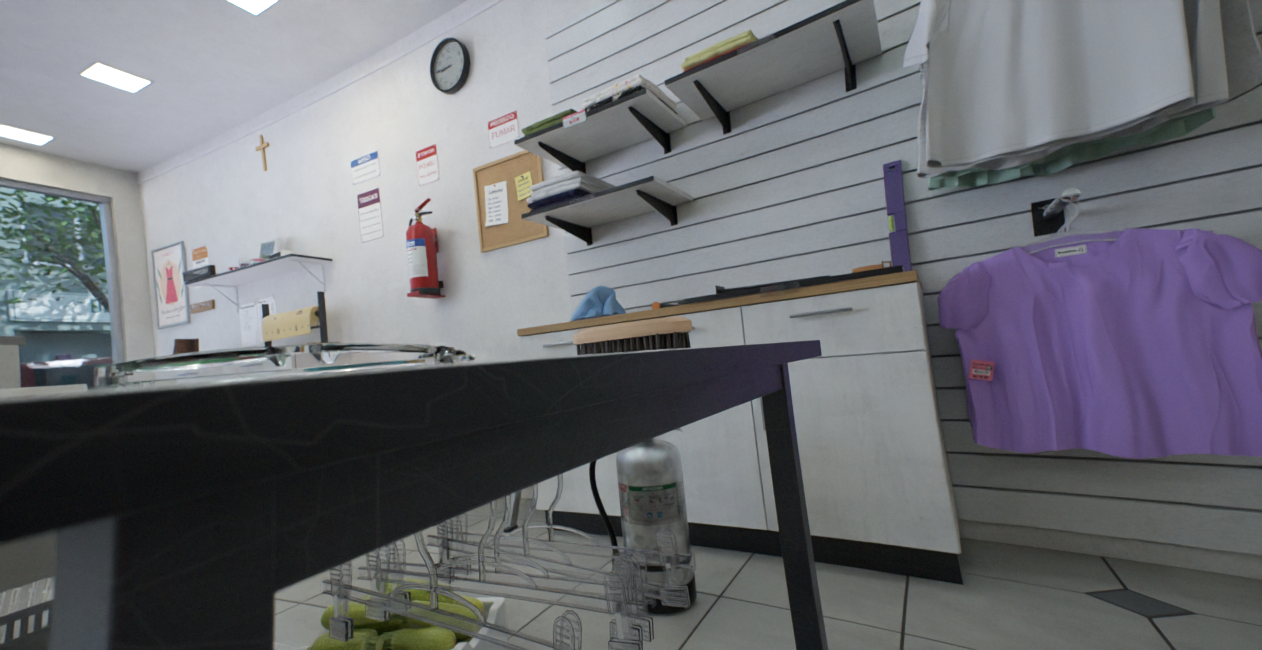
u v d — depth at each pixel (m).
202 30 2.995
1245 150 1.473
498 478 0.188
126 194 4.644
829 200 1.908
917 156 1.780
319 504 0.136
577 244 2.466
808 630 0.541
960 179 1.655
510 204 2.690
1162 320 1.344
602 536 1.979
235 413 0.094
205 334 4.254
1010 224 1.666
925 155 1.595
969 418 1.599
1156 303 1.349
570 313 2.513
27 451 0.076
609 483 1.905
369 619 1.161
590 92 2.422
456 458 0.173
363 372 0.115
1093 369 1.393
